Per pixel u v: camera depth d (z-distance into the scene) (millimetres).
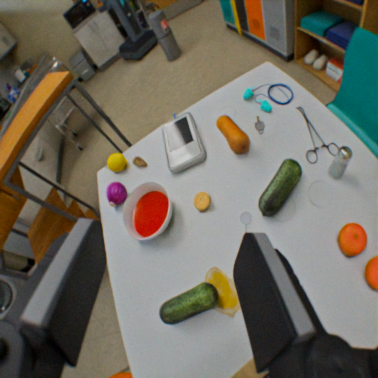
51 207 903
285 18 1218
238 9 1839
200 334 363
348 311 268
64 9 2446
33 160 1750
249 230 424
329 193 379
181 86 1983
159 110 1938
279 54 1606
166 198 514
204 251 444
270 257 52
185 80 2007
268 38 1588
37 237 1147
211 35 2290
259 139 513
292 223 391
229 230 443
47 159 1984
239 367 304
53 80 827
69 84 769
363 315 251
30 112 768
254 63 1727
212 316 372
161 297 432
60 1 2324
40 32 2514
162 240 498
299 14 1178
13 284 1321
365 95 561
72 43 2922
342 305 278
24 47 2540
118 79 2725
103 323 1187
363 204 334
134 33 2444
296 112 501
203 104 657
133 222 522
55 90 729
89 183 1893
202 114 638
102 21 2535
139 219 519
